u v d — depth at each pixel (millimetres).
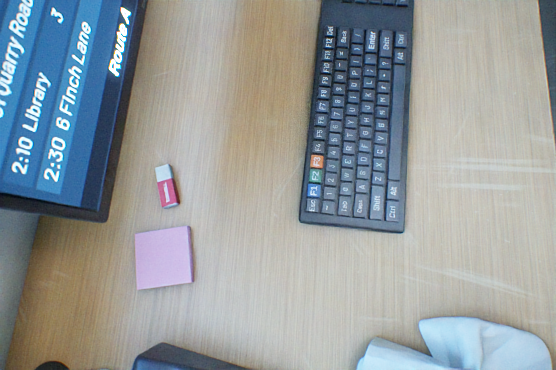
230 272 451
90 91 311
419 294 418
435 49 491
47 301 470
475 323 366
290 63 513
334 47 488
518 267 413
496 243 422
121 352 443
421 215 440
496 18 491
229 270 452
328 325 422
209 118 507
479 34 488
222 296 445
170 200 472
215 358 428
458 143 456
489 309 406
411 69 488
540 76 464
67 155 286
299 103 496
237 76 518
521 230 422
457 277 418
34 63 250
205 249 462
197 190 483
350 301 426
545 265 410
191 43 541
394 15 495
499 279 412
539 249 415
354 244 441
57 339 457
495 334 368
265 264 448
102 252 478
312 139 458
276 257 449
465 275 417
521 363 371
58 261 482
